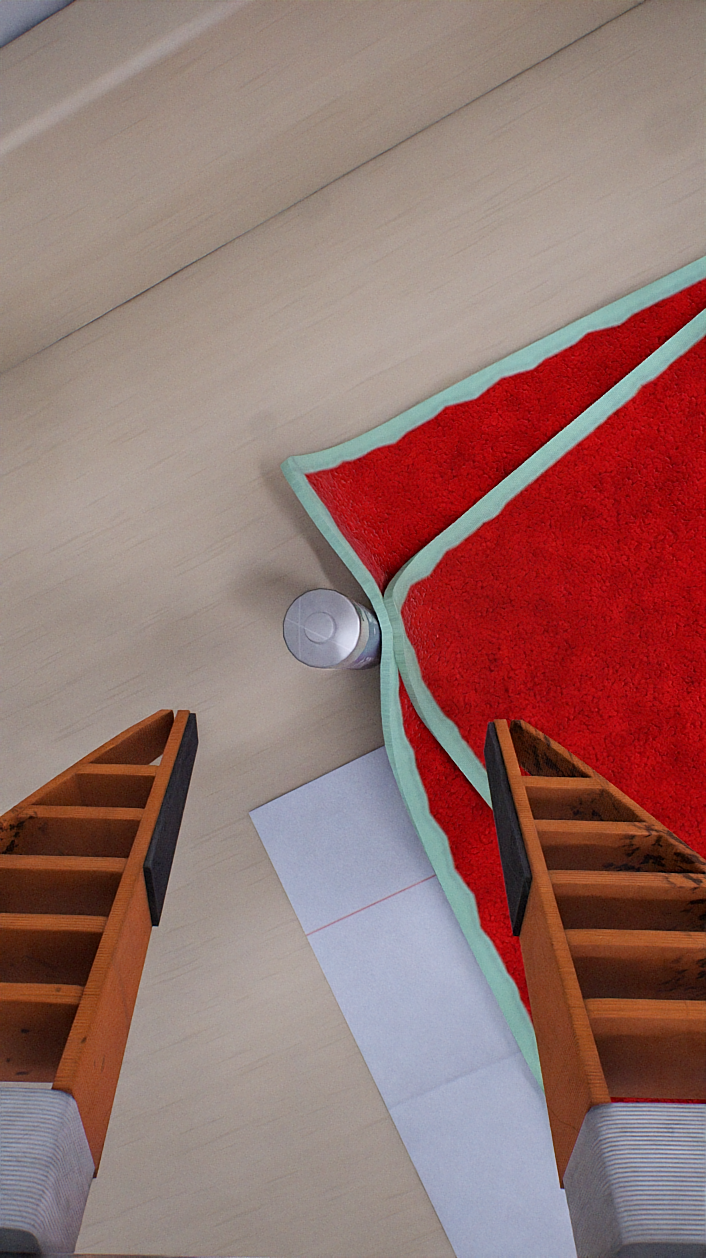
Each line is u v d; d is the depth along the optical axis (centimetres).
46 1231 7.6
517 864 11.5
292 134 18.0
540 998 10.4
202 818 20.2
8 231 17.0
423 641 18.5
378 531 19.1
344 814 19.6
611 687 18.2
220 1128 19.8
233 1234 19.7
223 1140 19.8
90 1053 8.8
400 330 19.8
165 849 11.9
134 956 10.7
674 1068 9.8
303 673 19.9
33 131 15.1
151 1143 20.1
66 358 21.2
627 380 18.5
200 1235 19.8
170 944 20.2
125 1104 20.3
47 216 17.1
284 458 20.2
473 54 18.2
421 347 19.7
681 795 17.9
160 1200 20.0
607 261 19.1
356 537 18.4
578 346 18.9
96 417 21.0
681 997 10.6
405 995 19.2
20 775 21.0
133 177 17.1
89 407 21.1
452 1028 19.0
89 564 20.9
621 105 19.1
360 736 19.6
